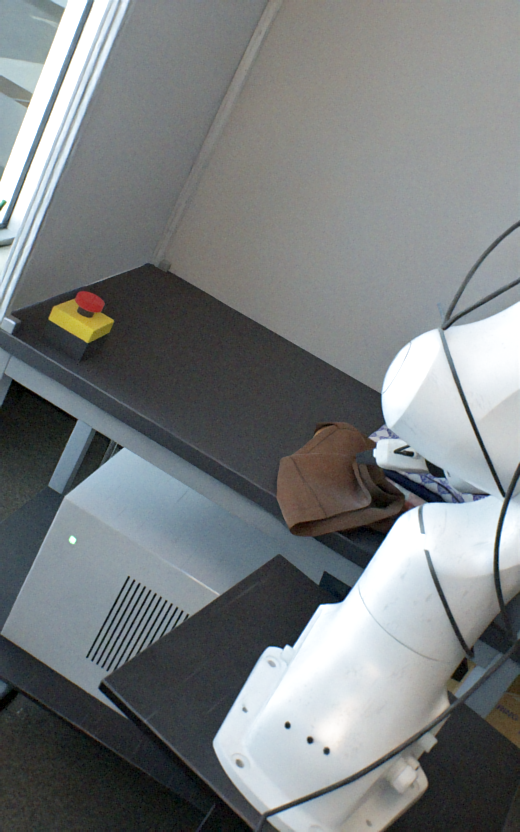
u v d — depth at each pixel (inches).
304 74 60.96
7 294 44.78
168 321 57.64
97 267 56.77
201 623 32.63
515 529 26.17
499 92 57.61
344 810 26.10
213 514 58.15
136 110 48.87
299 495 42.98
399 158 60.43
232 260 65.67
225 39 56.02
